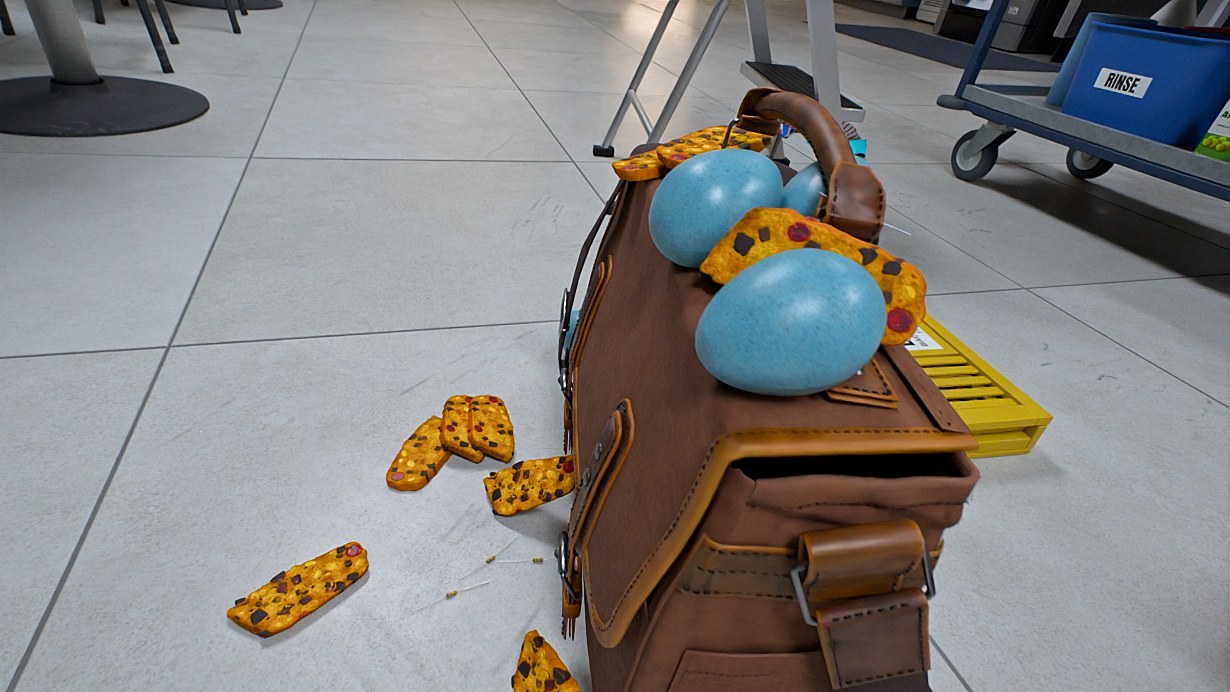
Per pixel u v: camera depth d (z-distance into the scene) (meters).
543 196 1.260
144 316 0.790
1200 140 1.296
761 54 1.435
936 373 0.772
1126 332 1.032
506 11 3.355
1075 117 1.324
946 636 0.536
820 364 0.236
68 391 0.668
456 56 2.278
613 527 0.340
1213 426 0.836
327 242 1.001
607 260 0.527
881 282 0.286
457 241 1.054
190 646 0.464
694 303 0.314
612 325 0.455
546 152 1.490
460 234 1.077
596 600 0.353
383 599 0.509
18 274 0.836
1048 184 1.699
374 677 0.458
